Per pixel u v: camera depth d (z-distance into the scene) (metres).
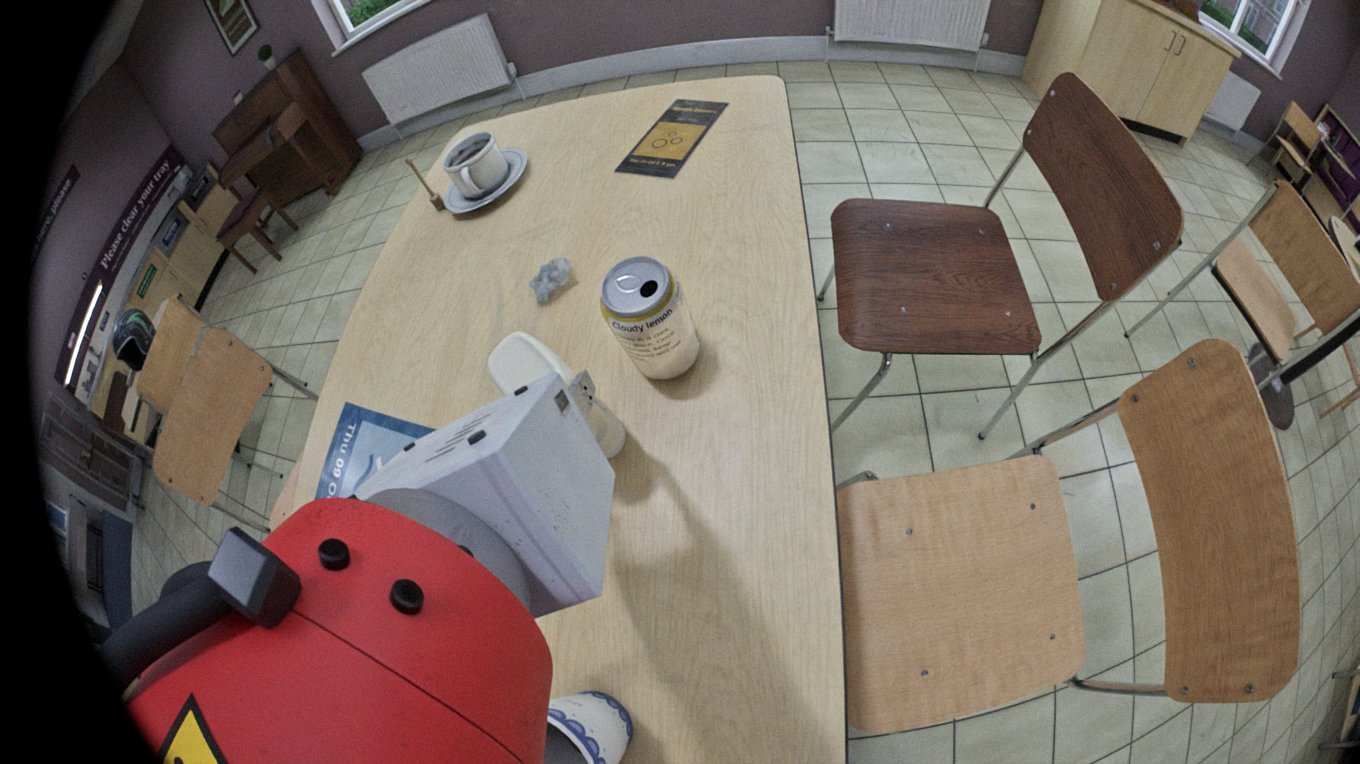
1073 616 0.466
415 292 0.477
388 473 0.110
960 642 0.478
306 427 1.169
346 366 0.425
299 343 1.402
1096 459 0.994
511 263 0.484
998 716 0.689
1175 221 0.378
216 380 0.420
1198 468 0.312
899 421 1.110
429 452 0.114
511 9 1.733
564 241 0.495
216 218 1.865
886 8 1.819
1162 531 0.349
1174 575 0.312
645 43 2.070
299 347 1.389
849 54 2.147
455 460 0.091
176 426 0.316
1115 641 0.722
